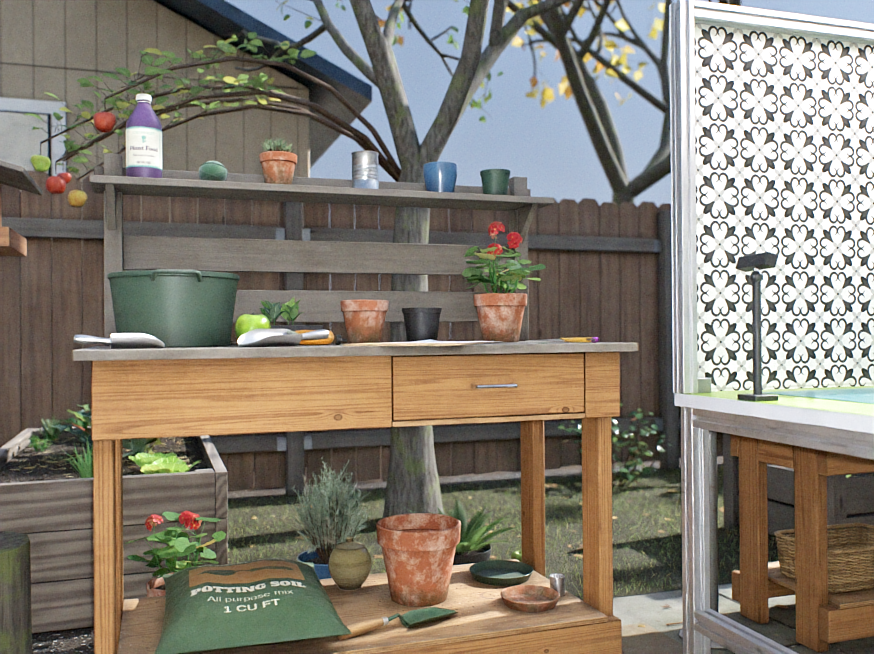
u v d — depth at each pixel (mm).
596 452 2038
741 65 2078
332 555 2204
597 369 1985
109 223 2113
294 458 4502
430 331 2247
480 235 4916
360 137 3701
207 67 4833
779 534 2497
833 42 2166
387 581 2283
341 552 2192
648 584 2852
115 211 2098
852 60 2184
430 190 2332
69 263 4235
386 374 1817
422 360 1844
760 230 2091
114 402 1638
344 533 2524
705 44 2046
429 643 1844
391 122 3714
